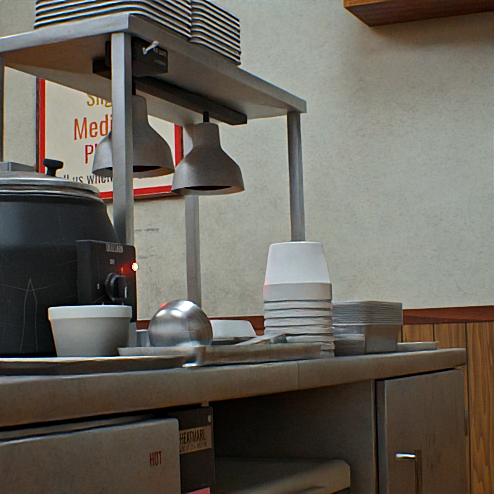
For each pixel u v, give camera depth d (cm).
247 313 362.6
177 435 112.2
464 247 334.0
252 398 187.9
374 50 351.1
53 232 147.2
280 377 139.2
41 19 198.8
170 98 221.2
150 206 381.1
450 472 214.5
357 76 352.8
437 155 339.7
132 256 157.2
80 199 152.9
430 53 343.1
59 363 99.8
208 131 232.2
